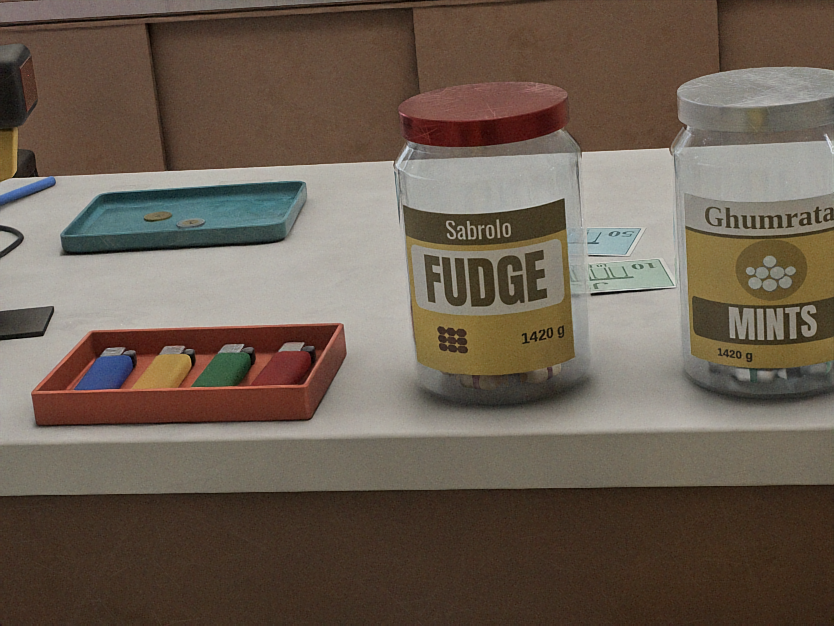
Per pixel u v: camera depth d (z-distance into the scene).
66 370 1.169
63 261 1.454
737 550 1.065
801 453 1.027
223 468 1.088
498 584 1.097
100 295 1.362
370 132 3.082
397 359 1.178
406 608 1.112
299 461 1.078
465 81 3.007
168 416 1.107
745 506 1.055
